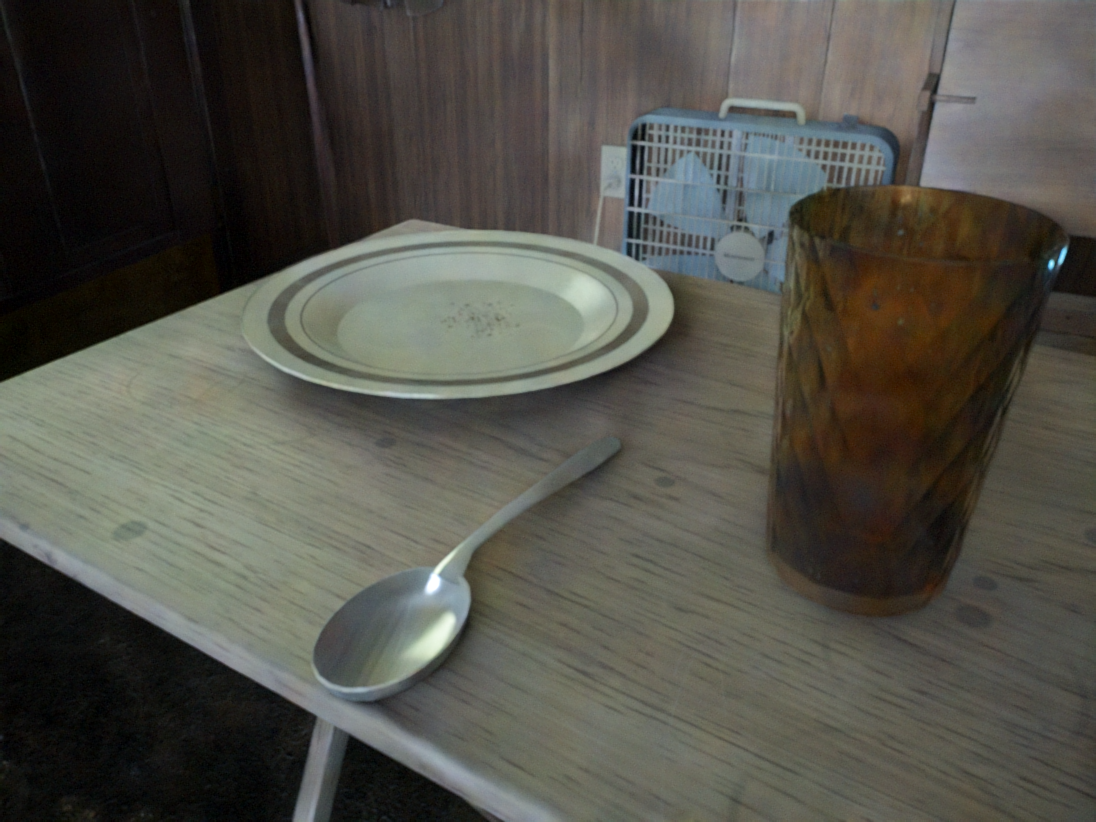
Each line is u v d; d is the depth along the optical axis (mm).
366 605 295
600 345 449
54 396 440
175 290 2058
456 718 265
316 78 2308
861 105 1817
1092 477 375
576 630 297
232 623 300
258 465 385
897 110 1795
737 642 292
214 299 548
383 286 546
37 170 1704
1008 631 296
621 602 309
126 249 1924
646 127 1867
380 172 2354
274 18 2172
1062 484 371
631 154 1831
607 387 446
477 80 2131
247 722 1113
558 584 317
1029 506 357
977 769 249
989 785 244
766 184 1749
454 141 2226
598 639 293
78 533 343
